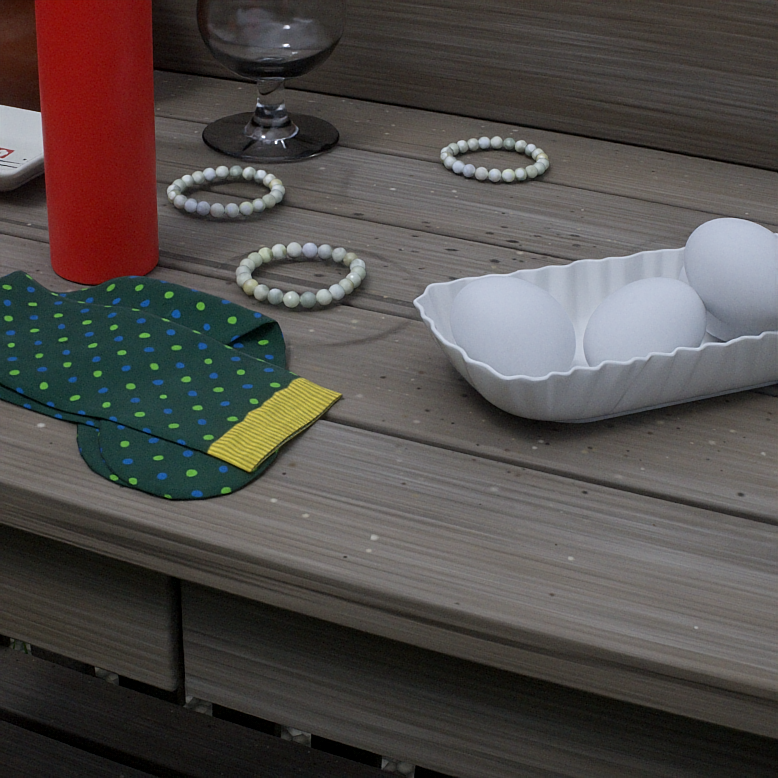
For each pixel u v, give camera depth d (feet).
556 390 1.850
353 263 2.332
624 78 2.885
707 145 2.879
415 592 1.634
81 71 2.119
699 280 1.948
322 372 2.071
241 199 2.631
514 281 1.941
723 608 1.614
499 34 2.947
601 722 1.729
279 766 3.925
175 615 1.938
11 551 1.985
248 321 2.104
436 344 2.155
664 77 2.851
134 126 2.194
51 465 1.840
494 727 1.800
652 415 1.989
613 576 1.666
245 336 2.110
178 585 1.928
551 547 1.715
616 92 2.905
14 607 2.038
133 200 2.249
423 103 3.084
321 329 2.187
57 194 2.239
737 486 1.835
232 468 1.821
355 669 1.847
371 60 3.086
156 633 1.943
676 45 2.811
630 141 2.941
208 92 3.168
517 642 1.603
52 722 4.040
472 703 1.796
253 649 1.902
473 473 1.853
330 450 1.893
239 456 1.830
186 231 2.499
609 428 1.955
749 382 2.011
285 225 2.532
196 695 1.989
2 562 2.004
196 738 4.011
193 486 1.789
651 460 1.886
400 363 2.100
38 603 2.013
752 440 1.936
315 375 2.062
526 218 2.591
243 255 2.417
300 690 1.904
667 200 2.695
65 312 2.150
